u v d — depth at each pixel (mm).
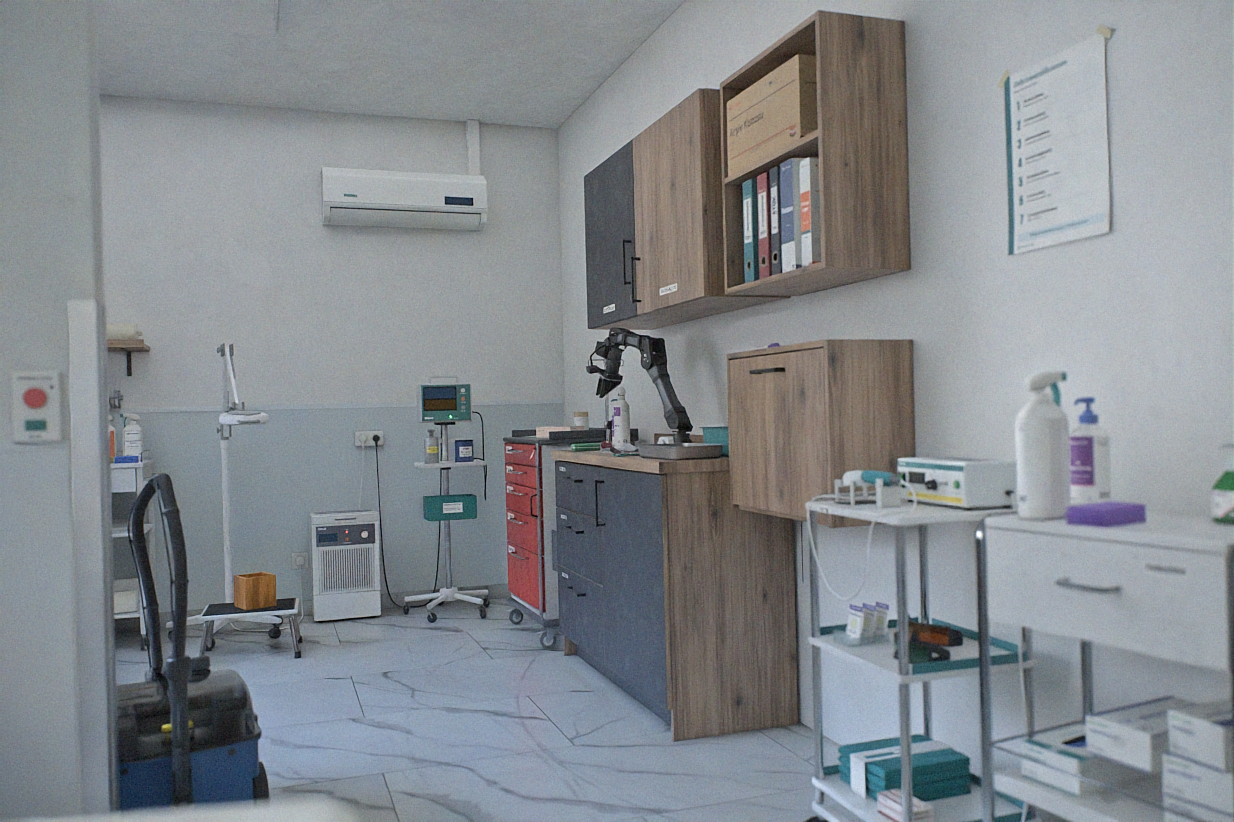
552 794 2750
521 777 2884
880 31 2664
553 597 4437
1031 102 2256
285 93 5092
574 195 5573
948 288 2551
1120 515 1678
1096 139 2084
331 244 5413
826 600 3150
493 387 5711
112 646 1945
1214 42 1825
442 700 3685
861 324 2927
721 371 3834
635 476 3370
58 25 1842
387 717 3494
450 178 5456
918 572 2699
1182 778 1534
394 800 2736
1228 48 1799
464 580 5645
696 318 3974
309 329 5372
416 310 5566
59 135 1841
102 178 5038
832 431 2606
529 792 2768
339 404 5418
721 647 3215
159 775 2388
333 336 5414
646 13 4186
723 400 3823
